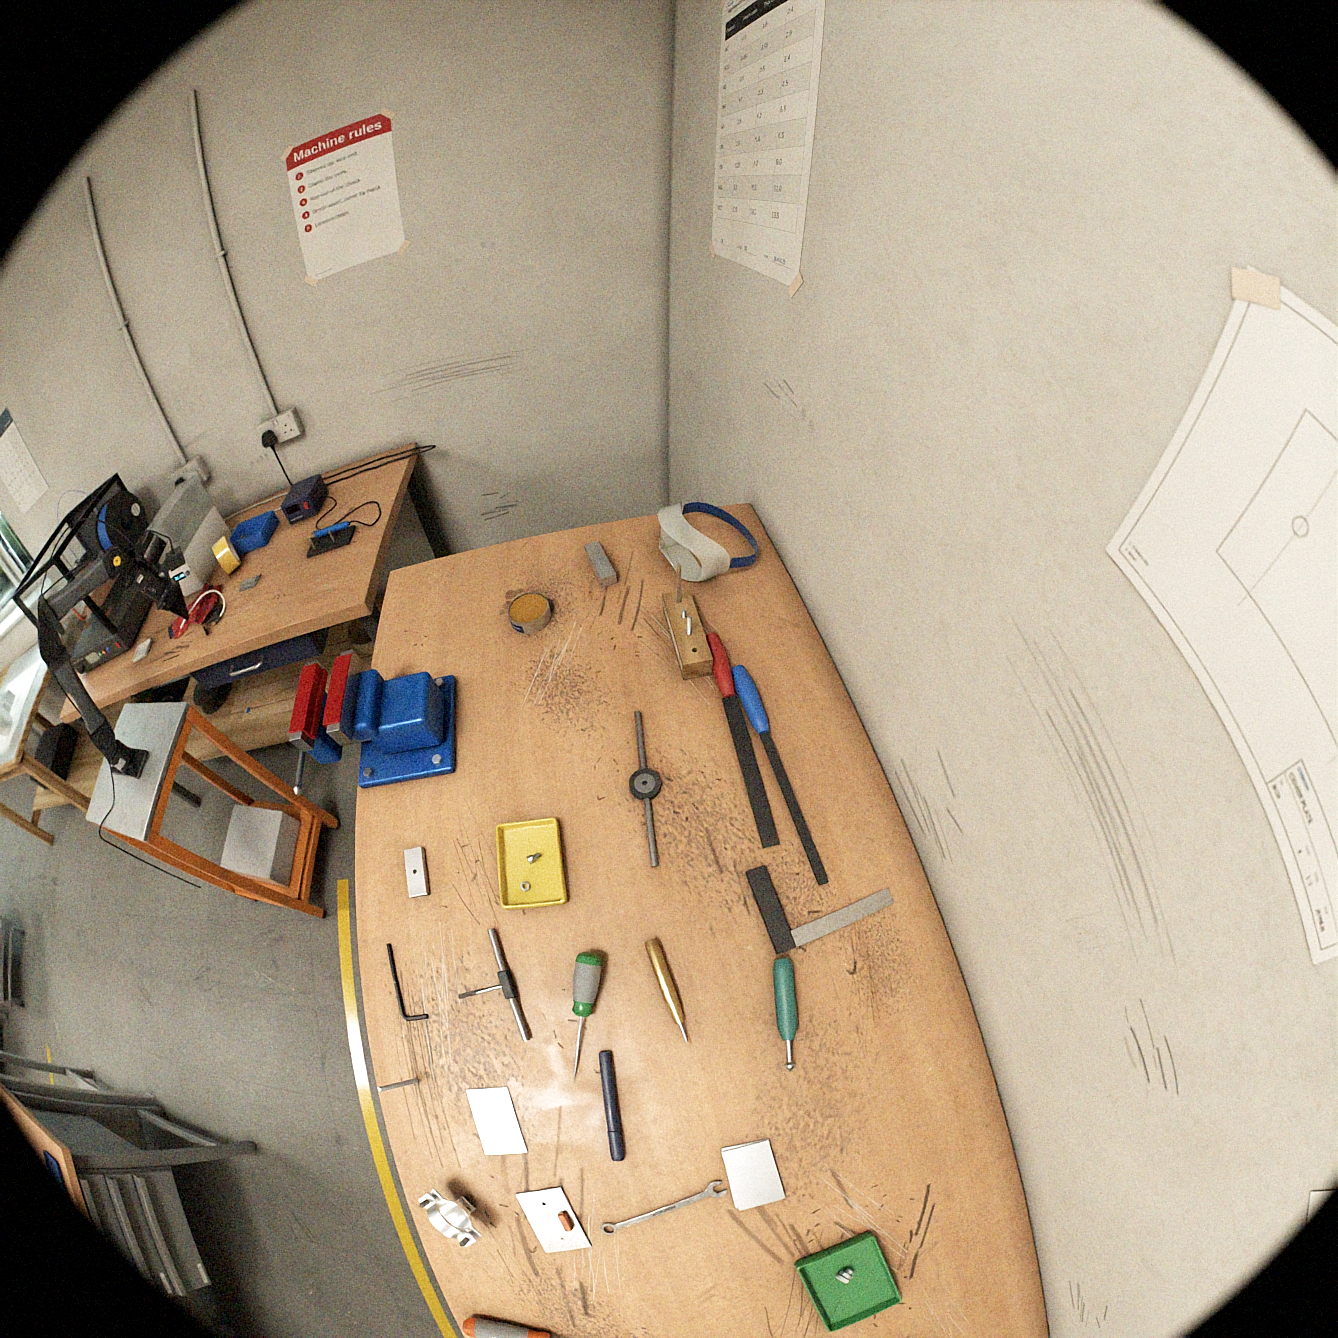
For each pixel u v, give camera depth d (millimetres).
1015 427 284
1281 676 124
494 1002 427
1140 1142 157
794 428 649
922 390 372
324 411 1048
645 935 484
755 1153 341
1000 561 343
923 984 449
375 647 686
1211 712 174
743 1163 334
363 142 478
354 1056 940
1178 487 170
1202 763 182
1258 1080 82
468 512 1544
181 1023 786
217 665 856
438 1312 424
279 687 1402
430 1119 334
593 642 702
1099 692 265
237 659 873
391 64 320
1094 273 161
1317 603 96
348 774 1475
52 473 516
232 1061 788
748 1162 335
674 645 688
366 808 539
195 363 692
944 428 362
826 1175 325
